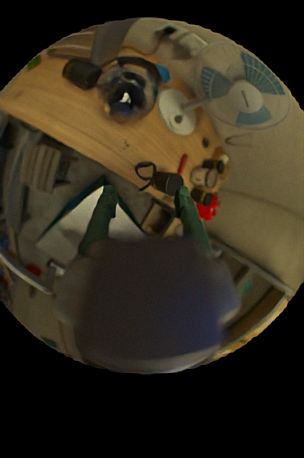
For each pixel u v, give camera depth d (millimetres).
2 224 294
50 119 142
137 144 277
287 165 171
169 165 353
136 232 547
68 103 148
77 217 374
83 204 373
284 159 174
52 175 475
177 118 261
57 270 188
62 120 161
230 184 805
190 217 83
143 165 264
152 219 1403
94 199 389
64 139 183
